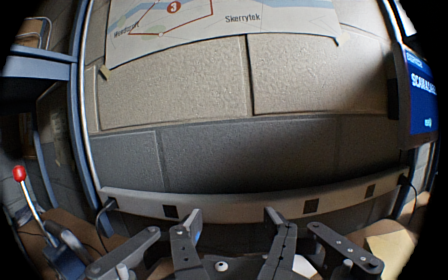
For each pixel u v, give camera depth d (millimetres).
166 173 311
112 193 295
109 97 298
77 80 281
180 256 52
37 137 370
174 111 283
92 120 317
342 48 210
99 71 291
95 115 313
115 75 287
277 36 230
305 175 270
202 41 251
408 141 109
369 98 218
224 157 286
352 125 236
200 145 288
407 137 110
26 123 412
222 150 284
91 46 281
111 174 337
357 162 246
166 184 316
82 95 280
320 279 182
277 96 251
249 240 317
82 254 124
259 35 234
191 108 277
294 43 227
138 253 59
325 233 60
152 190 325
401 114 120
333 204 227
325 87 234
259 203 245
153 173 315
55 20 284
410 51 77
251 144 275
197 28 244
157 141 300
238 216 255
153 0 239
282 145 267
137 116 296
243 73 254
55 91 330
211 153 288
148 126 297
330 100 236
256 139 272
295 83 242
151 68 273
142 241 67
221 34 241
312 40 220
